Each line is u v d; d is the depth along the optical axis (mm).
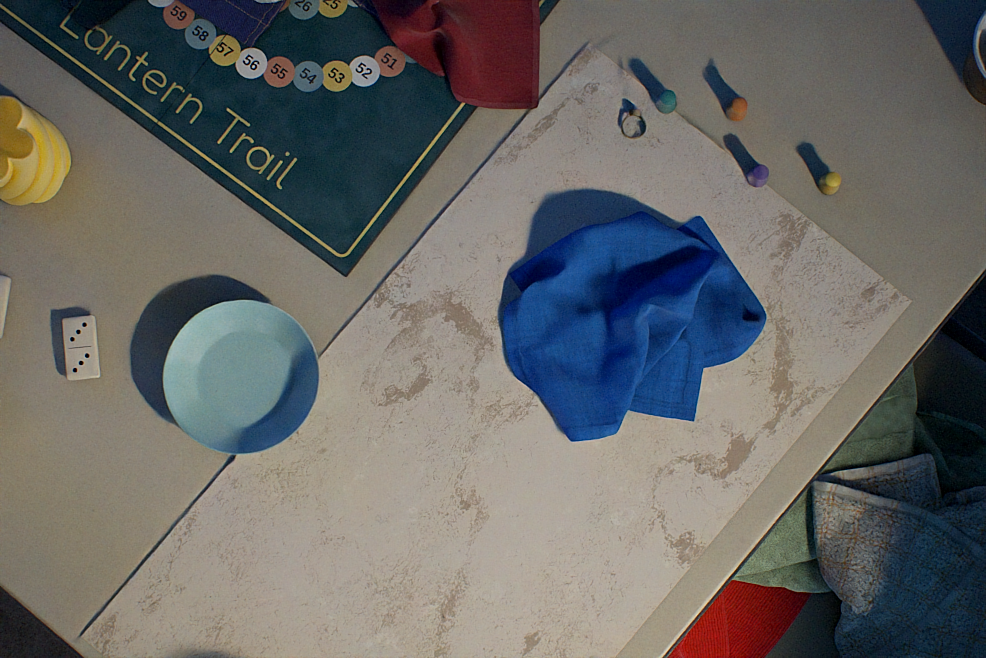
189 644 1401
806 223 1419
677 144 1427
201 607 1403
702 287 1407
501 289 1420
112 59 1442
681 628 1395
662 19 1438
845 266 1416
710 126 1429
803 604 1633
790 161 1426
